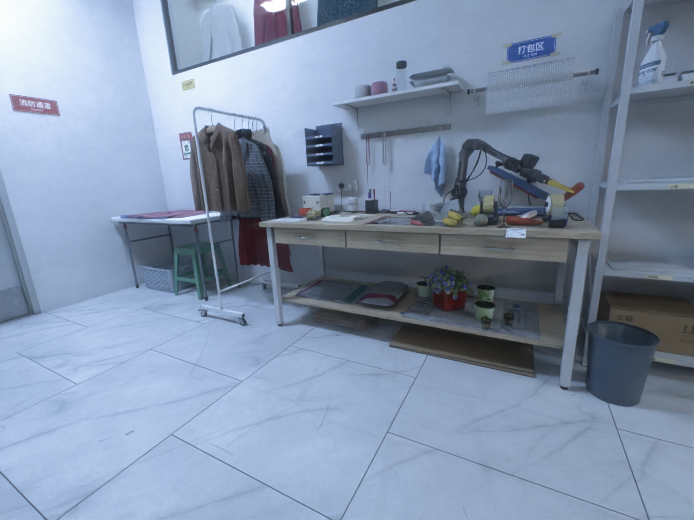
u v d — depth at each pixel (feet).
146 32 10.565
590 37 5.542
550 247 4.561
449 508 3.270
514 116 6.318
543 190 6.370
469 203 7.072
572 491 3.384
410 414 4.584
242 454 4.039
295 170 9.035
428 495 3.413
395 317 6.211
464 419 4.444
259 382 5.480
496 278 7.162
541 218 5.634
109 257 10.532
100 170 10.126
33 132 8.690
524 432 4.176
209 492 3.560
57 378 5.875
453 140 6.935
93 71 9.773
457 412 4.580
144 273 10.725
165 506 3.426
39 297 9.055
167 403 5.057
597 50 5.537
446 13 6.463
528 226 4.891
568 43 5.694
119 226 10.725
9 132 8.289
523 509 3.227
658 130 5.407
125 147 10.707
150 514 3.350
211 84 9.764
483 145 5.938
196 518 3.288
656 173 5.539
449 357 5.914
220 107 9.803
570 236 4.359
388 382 5.320
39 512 3.435
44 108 8.842
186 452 4.109
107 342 7.172
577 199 6.144
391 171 7.737
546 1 5.705
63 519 3.340
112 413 4.888
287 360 6.114
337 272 9.150
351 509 3.306
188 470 3.847
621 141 4.630
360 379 5.434
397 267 8.236
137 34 10.772
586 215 6.135
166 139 11.296
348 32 7.468
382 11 7.019
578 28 5.588
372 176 7.995
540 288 6.792
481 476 3.599
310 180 8.876
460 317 6.061
